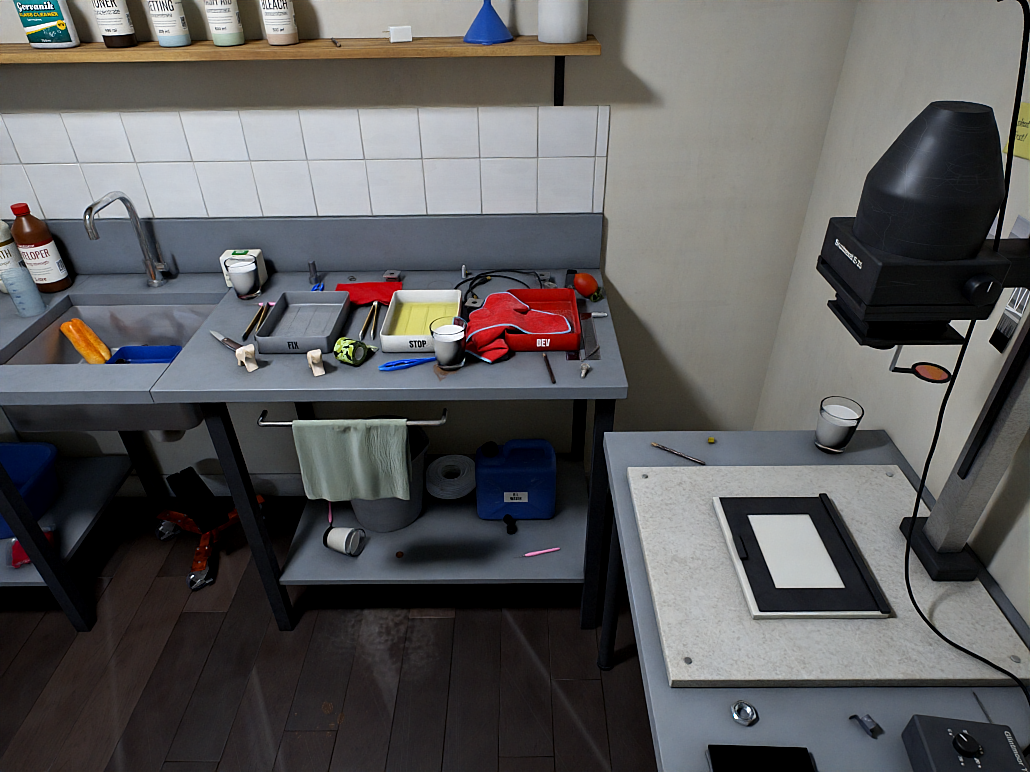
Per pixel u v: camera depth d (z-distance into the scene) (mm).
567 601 2046
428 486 2117
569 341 1522
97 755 1681
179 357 1543
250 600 2065
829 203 1698
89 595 2089
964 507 1035
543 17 1458
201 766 1655
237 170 1769
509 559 1904
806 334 1841
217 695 1809
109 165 1762
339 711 1768
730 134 1716
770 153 1743
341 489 1522
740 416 2244
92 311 1852
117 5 1459
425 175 1774
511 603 2042
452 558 1910
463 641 1936
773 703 942
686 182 1788
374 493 1531
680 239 1881
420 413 2241
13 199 1816
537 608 2026
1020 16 1048
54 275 1809
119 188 1798
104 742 1708
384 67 1628
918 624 1019
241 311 1726
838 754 883
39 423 1610
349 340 1487
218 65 1627
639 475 1304
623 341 2076
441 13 1561
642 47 1601
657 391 2185
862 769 867
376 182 1786
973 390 1164
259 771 1644
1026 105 1035
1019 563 1060
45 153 1745
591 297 1738
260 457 2357
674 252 1904
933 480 1280
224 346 1581
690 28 1577
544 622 1985
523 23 1572
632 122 1700
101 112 1687
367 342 1587
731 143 1729
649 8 1553
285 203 1820
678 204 1823
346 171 1769
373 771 1640
